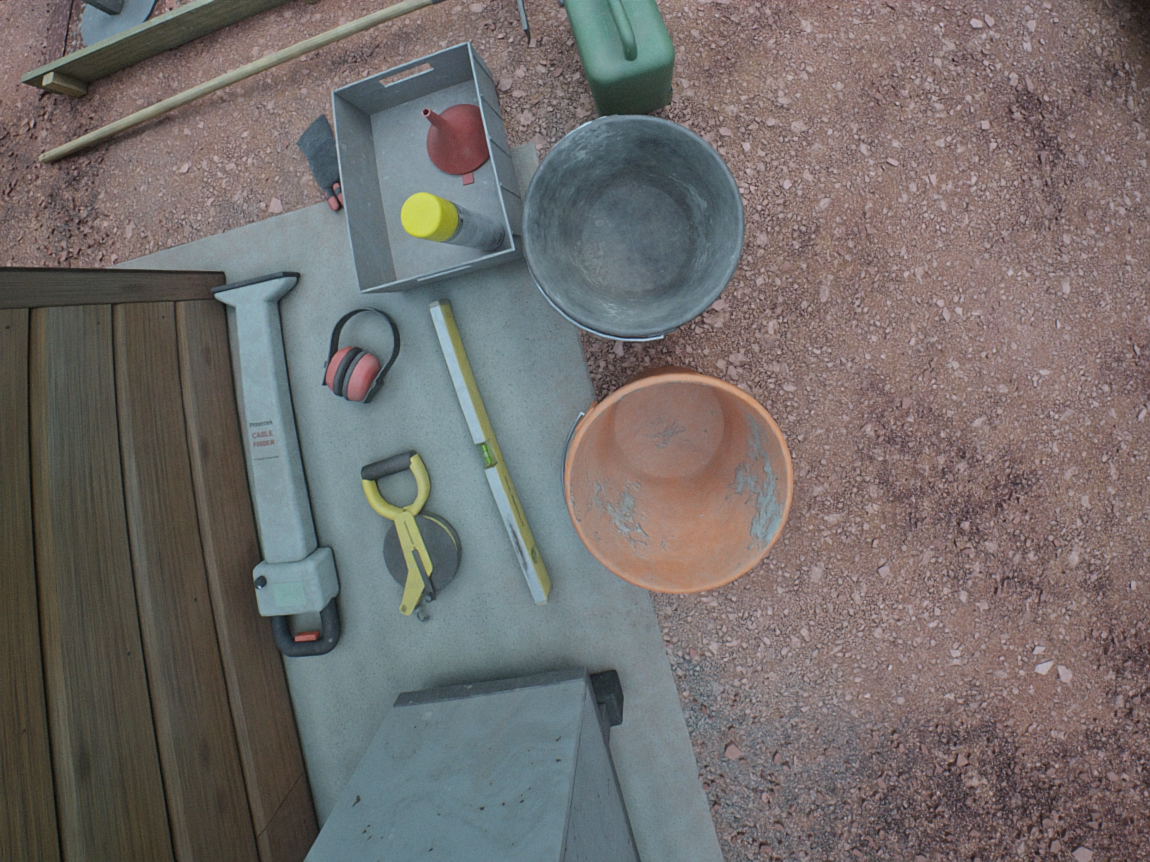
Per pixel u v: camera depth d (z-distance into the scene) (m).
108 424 0.578
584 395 0.820
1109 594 0.680
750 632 0.709
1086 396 0.765
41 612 0.431
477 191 0.897
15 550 0.427
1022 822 0.603
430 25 1.003
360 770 0.488
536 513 0.773
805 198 0.883
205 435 0.734
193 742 0.525
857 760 0.645
